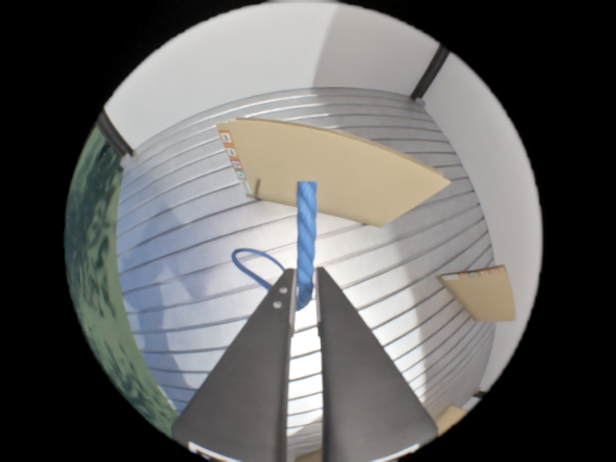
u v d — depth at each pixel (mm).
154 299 339
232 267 376
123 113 224
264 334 61
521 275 254
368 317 376
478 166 433
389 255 409
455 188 481
